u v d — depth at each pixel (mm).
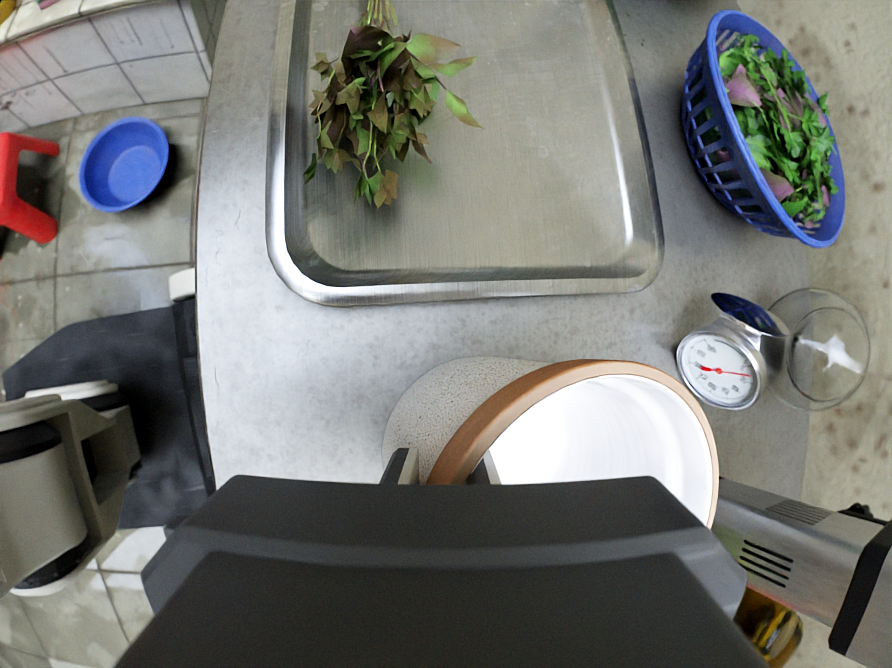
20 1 332
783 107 248
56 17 380
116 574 767
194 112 841
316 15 221
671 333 305
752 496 261
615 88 281
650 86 306
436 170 247
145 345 680
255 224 216
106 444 496
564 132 275
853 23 243
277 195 201
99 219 774
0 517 191
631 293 292
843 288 352
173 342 698
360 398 234
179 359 693
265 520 62
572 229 276
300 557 55
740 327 247
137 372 674
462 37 252
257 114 214
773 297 354
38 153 697
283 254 203
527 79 267
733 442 333
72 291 755
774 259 356
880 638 105
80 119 735
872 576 127
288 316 222
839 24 262
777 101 239
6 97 512
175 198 837
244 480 75
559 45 276
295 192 215
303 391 224
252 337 216
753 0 366
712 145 264
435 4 246
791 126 248
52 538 244
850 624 129
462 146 252
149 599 57
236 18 205
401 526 63
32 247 709
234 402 213
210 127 205
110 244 787
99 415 416
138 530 797
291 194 210
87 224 763
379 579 53
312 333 226
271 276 219
